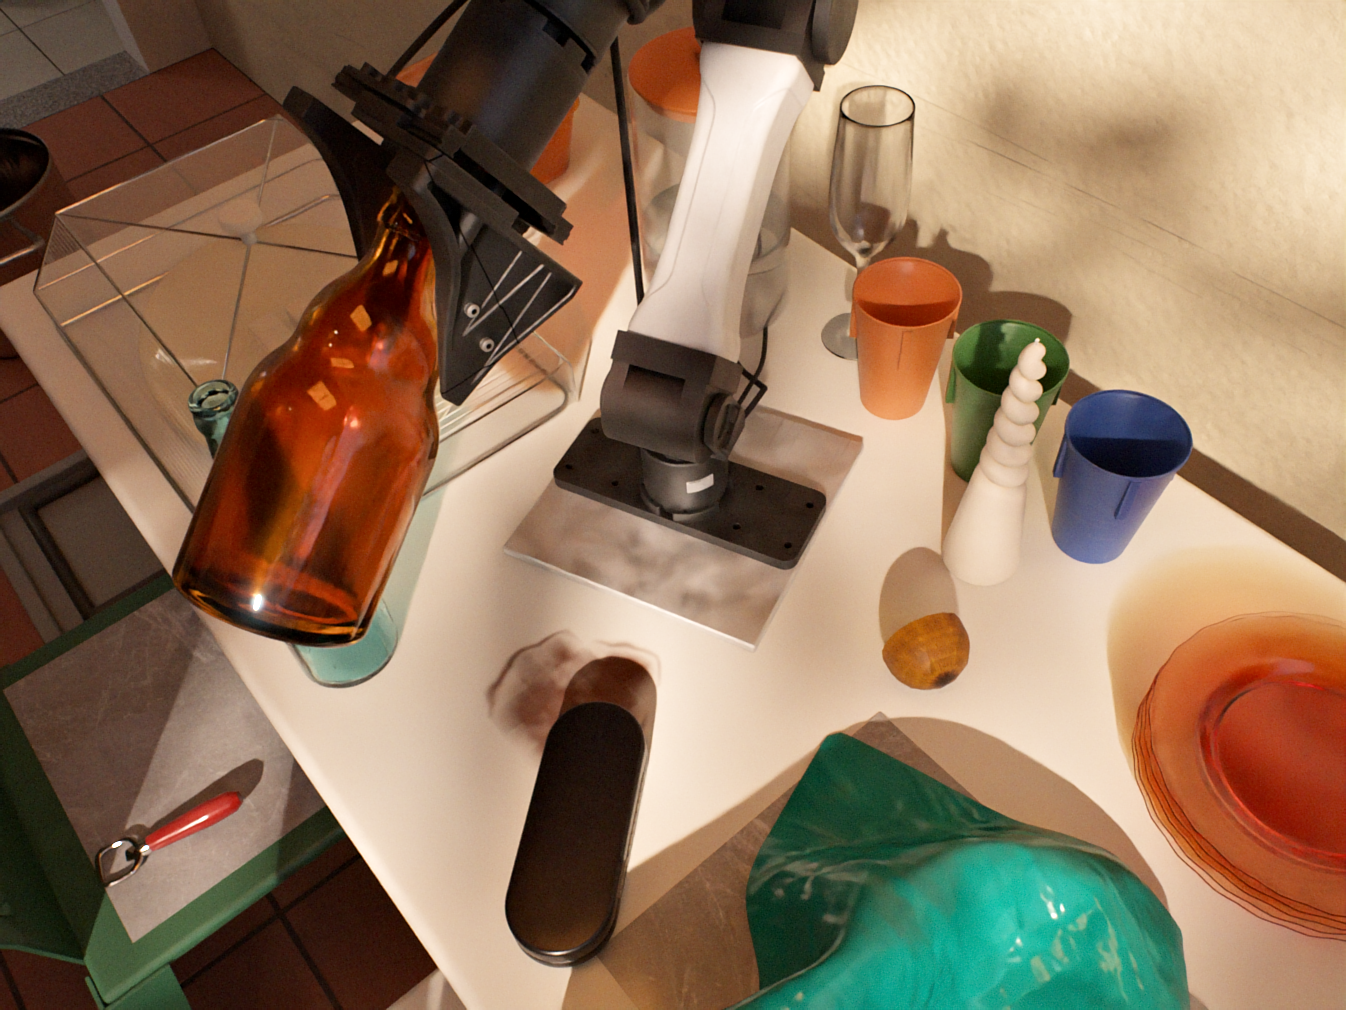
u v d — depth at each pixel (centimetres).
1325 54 73.5
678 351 69.7
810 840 65.9
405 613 79.5
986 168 102.0
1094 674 73.0
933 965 56.8
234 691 112.5
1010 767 69.4
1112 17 84.0
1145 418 74.0
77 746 109.7
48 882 101.4
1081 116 90.9
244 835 102.9
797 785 69.3
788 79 67.8
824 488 83.0
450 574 81.4
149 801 105.6
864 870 59.1
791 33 66.8
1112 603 76.3
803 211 127.0
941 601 77.3
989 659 74.2
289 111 46.2
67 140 257.9
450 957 64.4
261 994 136.2
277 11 228.6
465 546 82.9
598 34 45.8
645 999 62.2
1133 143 88.5
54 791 107.1
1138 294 96.3
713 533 79.8
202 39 277.5
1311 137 77.2
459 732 73.3
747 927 64.3
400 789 71.1
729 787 69.8
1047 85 91.9
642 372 71.2
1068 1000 58.2
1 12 299.1
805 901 60.2
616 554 80.5
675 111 78.2
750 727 72.2
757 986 62.2
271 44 243.2
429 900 66.5
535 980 63.3
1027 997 59.2
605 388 71.5
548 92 45.6
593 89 148.3
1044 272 103.4
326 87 230.5
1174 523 80.1
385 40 193.4
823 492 82.8
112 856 102.4
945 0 95.2
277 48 241.5
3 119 264.9
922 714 72.0
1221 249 87.5
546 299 49.4
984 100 97.8
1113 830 66.5
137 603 120.4
